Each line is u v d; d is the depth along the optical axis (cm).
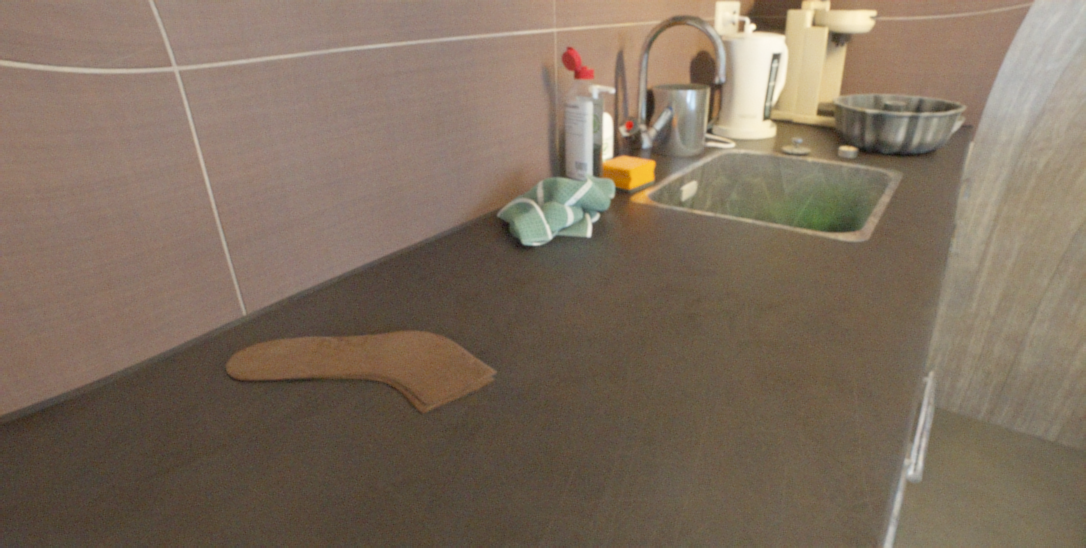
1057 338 153.9
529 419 46.1
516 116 91.4
